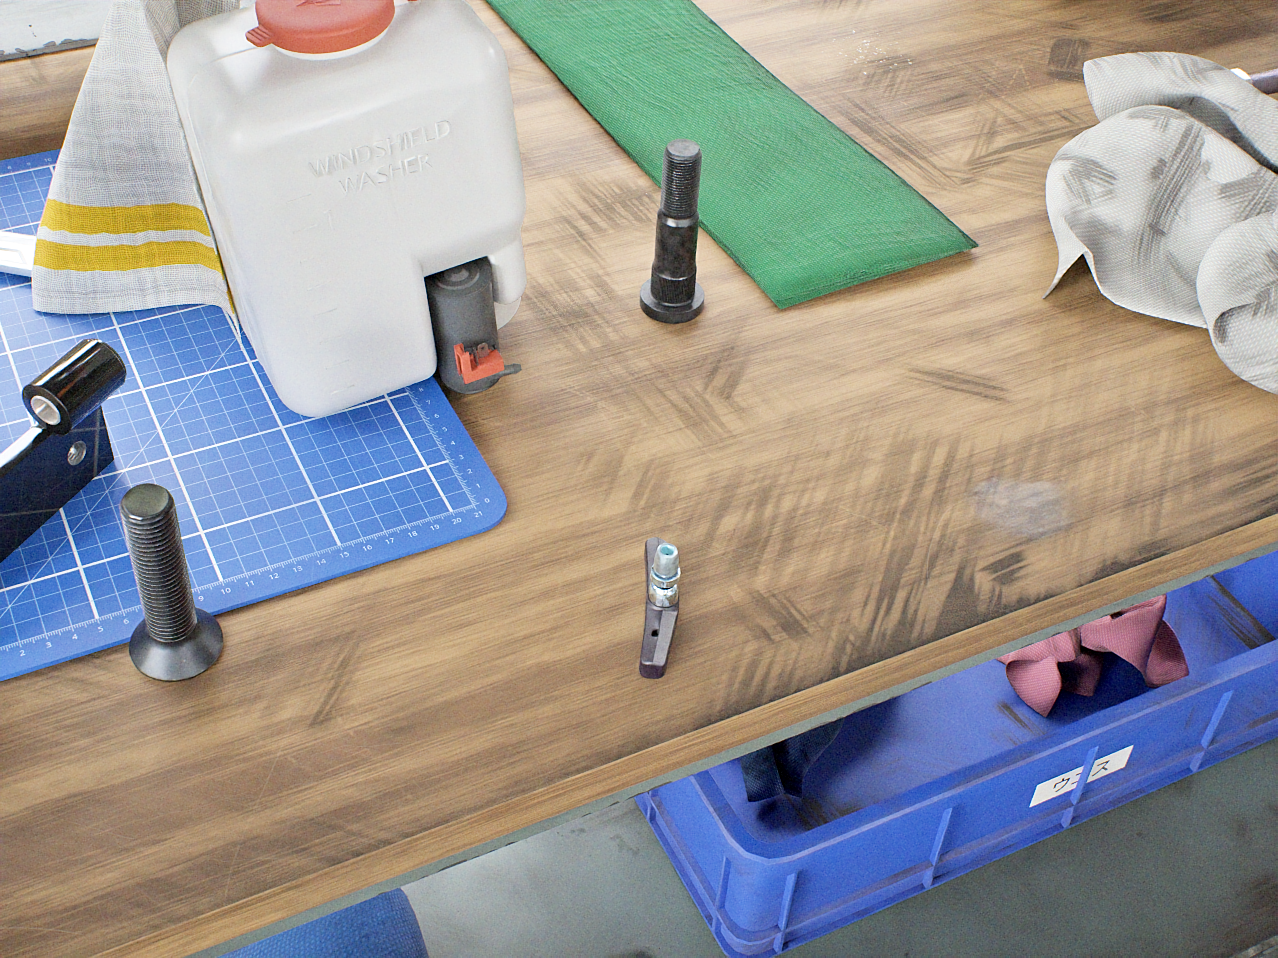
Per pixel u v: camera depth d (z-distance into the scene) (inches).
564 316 31.37
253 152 24.18
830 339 31.24
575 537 27.07
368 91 24.56
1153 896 49.99
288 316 26.55
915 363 30.83
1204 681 48.37
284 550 26.39
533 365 30.25
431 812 23.00
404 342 28.02
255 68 24.61
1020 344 31.40
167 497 22.36
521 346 30.64
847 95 37.91
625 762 23.94
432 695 24.52
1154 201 32.74
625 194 34.50
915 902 49.44
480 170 26.34
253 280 26.16
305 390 27.79
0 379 29.11
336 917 44.28
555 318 31.31
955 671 28.44
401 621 25.55
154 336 30.18
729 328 31.34
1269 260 30.99
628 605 26.02
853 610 26.17
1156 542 27.62
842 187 34.47
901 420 29.61
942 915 49.16
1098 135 32.79
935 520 27.76
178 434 28.28
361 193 25.54
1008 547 27.37
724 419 29.40
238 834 22.59
